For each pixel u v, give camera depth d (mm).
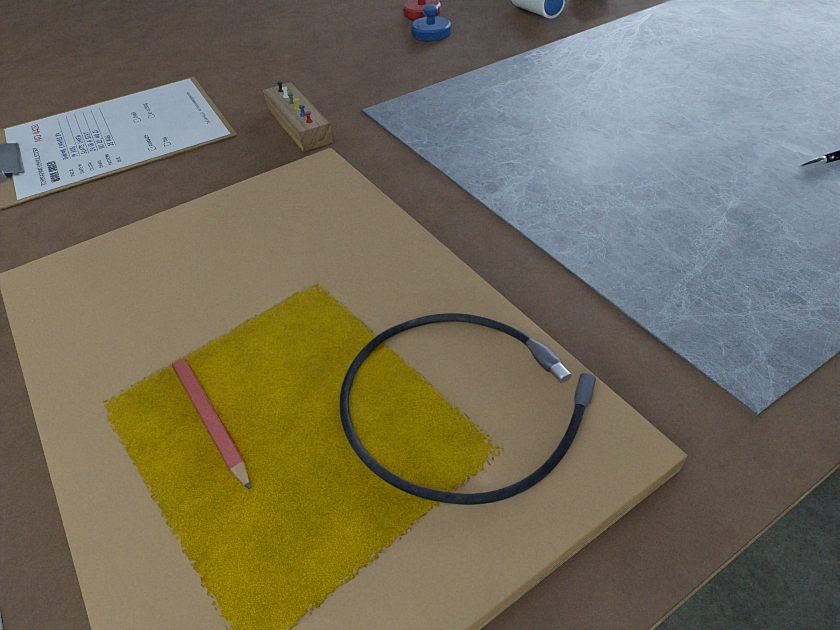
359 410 486
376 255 622
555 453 444
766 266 608
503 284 613
